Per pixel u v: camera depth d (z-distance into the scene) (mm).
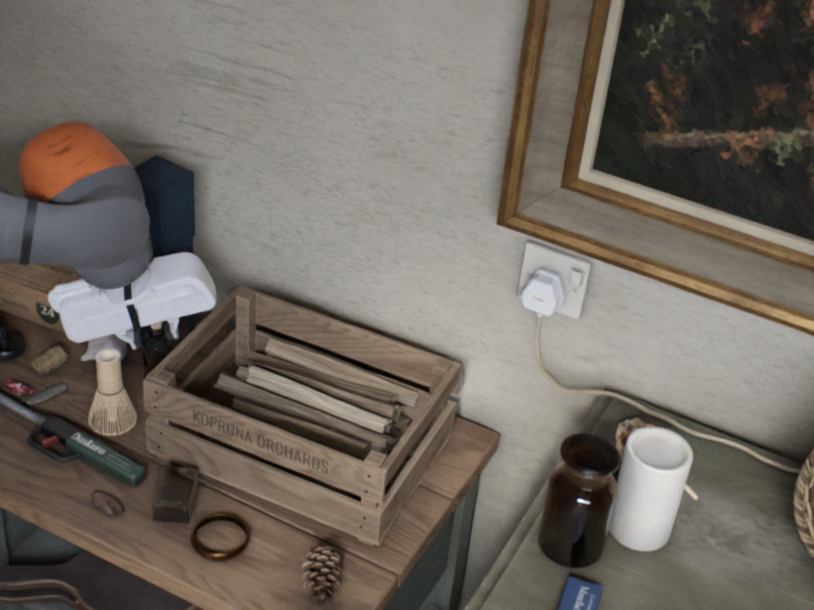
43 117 1882
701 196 1413
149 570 1508
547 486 1422
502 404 1738
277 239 1781
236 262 1843
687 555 1351
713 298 1430
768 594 1316
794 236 1382
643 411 1527
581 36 1371
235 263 1845
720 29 1307
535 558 1329
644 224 1451
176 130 1768
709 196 1409
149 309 1662
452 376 1620
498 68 1476
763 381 1520
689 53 1336
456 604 1944
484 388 1738
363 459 1596
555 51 1388
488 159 1546
